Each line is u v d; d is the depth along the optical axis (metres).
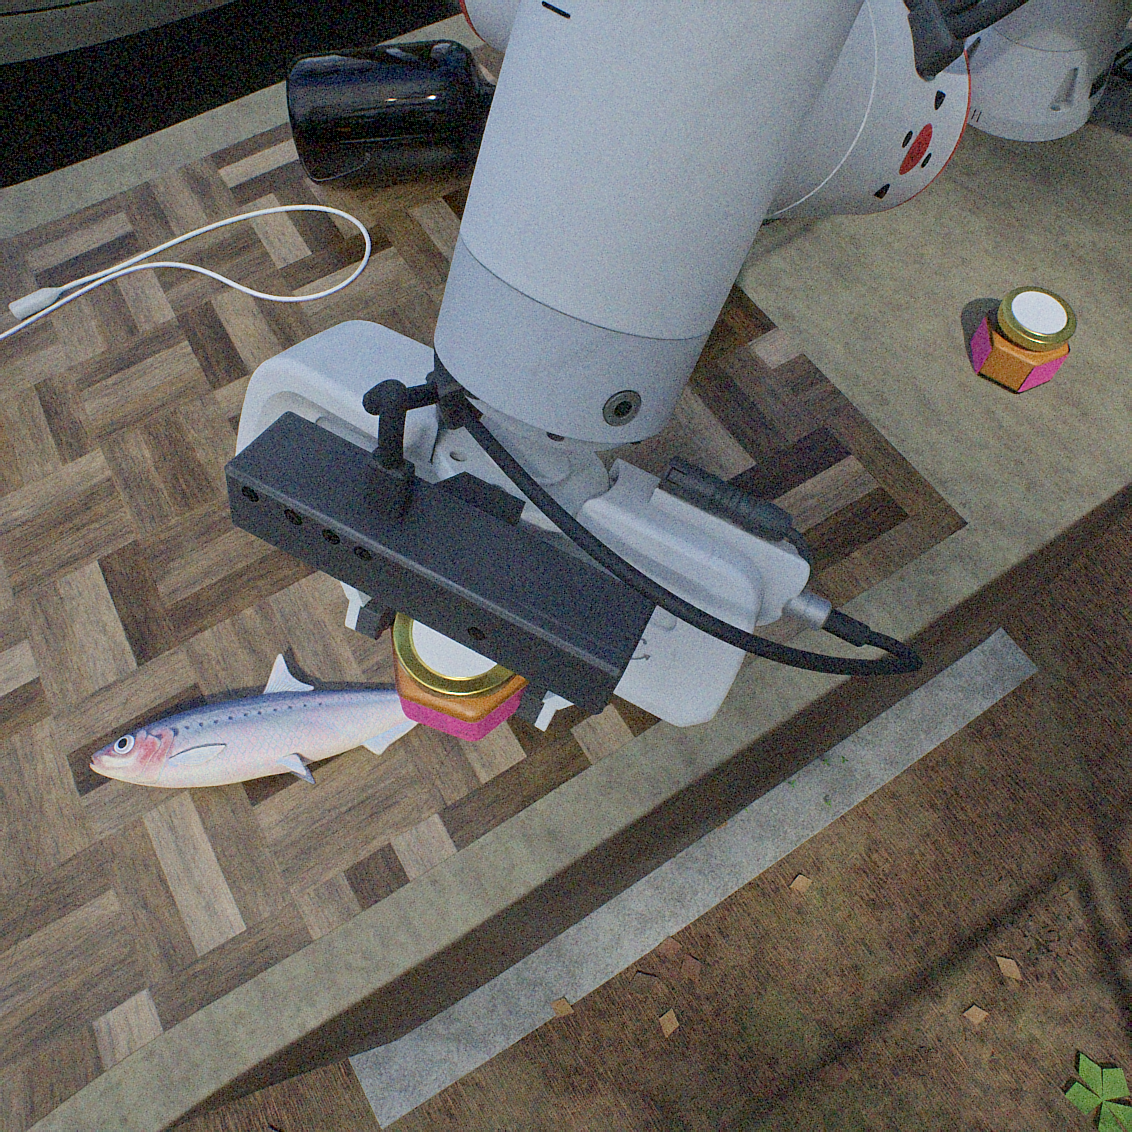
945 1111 1.271
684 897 1.425
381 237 0.707
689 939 1.396
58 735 0.514
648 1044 1.324
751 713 0.516
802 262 0.688
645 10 0.170
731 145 0.188
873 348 0.645
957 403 0.620
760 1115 1.273
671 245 0.201
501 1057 1.319
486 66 0.814
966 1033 1.318
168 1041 0.437
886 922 1.401
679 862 1.451
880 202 0.297
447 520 0.233
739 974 1.370
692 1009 1.347
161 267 0.697
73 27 1.842
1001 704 1.570
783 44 0.176
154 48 2.577
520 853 0.481
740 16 0.169
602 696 0.226
